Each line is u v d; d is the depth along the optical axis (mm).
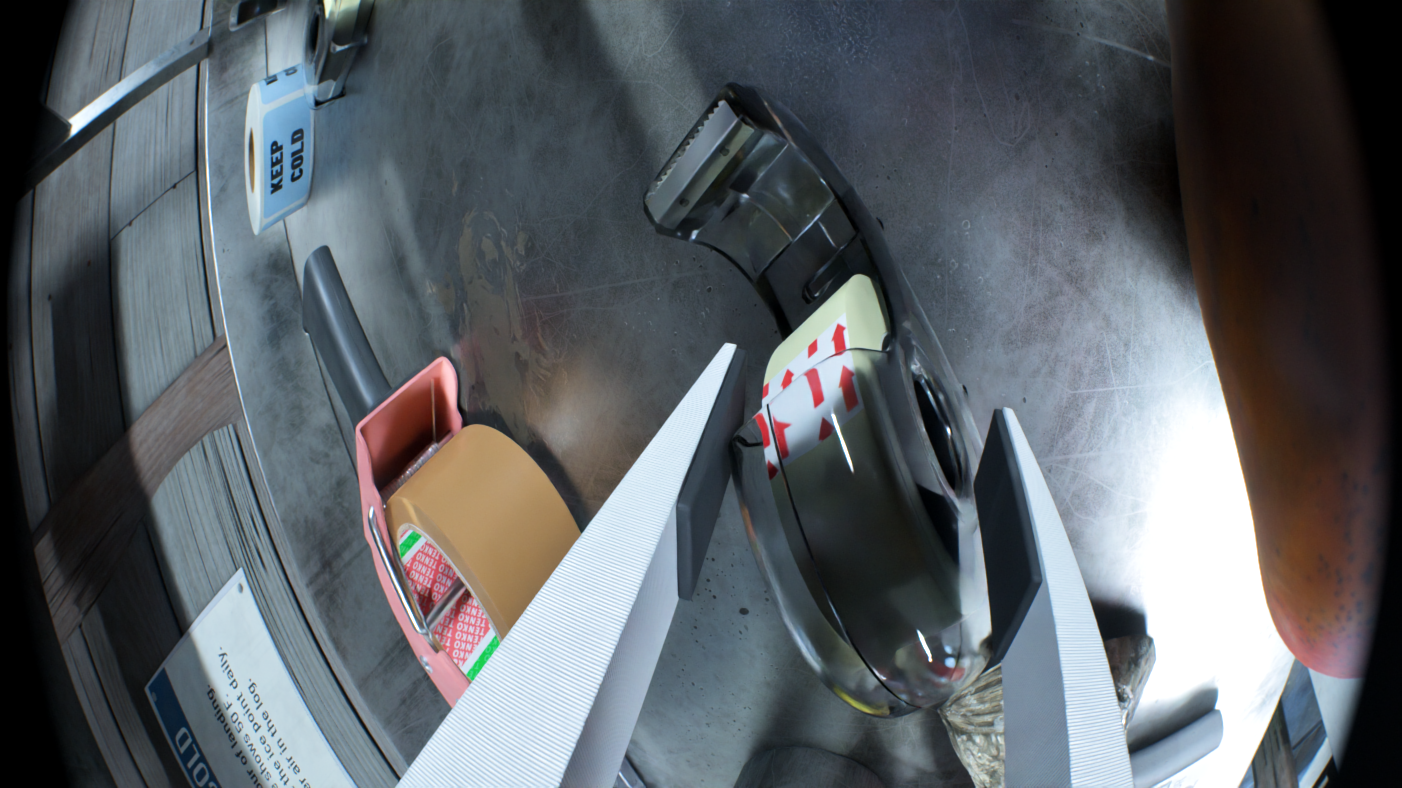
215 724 185
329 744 315
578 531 200
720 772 230
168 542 190
